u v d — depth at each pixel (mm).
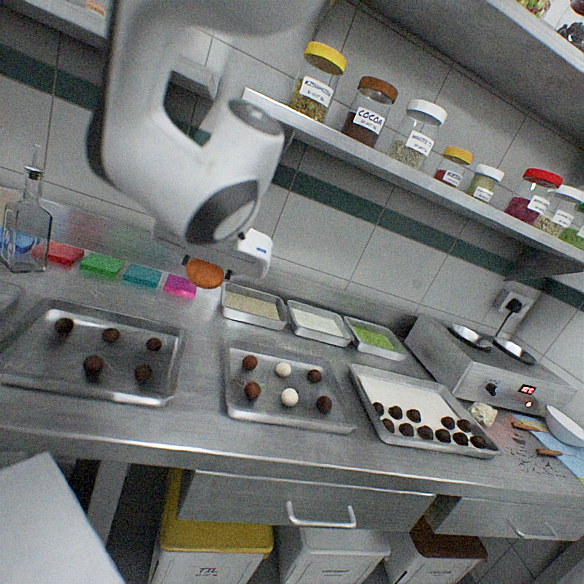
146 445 452
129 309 722
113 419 466
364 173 974
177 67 578
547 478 756
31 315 548
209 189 336
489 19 671
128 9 251
